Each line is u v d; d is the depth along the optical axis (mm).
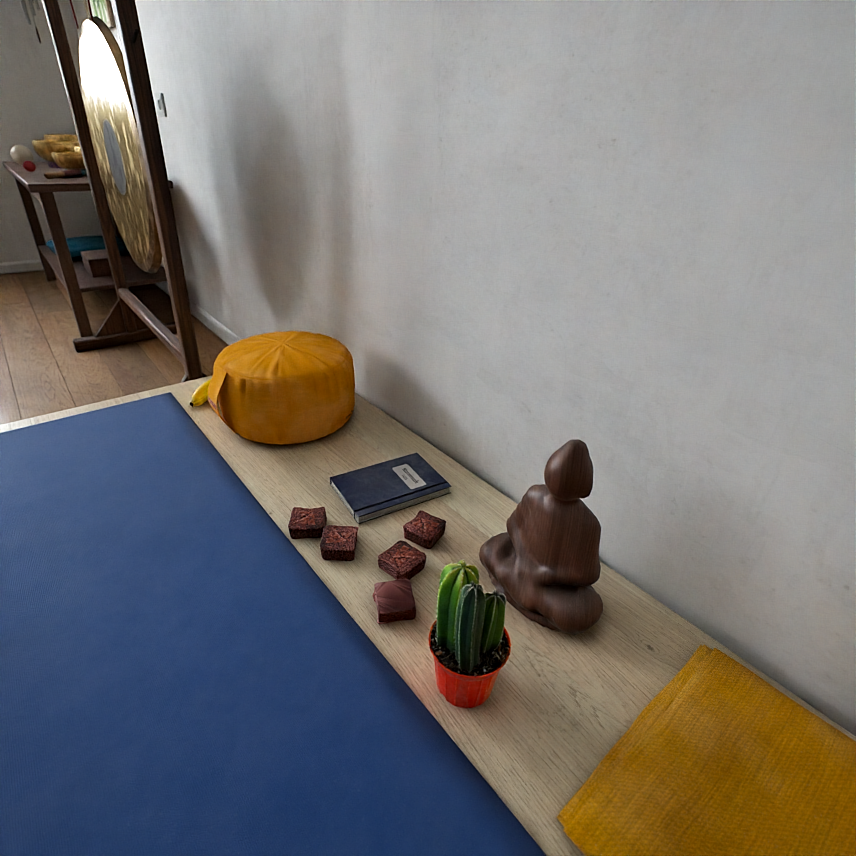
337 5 1078
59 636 731
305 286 1550
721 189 621
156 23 1906
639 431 803
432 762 606
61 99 2946
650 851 524
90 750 602
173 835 534
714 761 605
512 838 544
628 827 539
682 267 683
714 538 754
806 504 644
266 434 1159
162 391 1408
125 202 1635
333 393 1171
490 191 900
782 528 675
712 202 632
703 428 721
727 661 718
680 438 753
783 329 611
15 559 854
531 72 774
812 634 682
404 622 784
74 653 709
